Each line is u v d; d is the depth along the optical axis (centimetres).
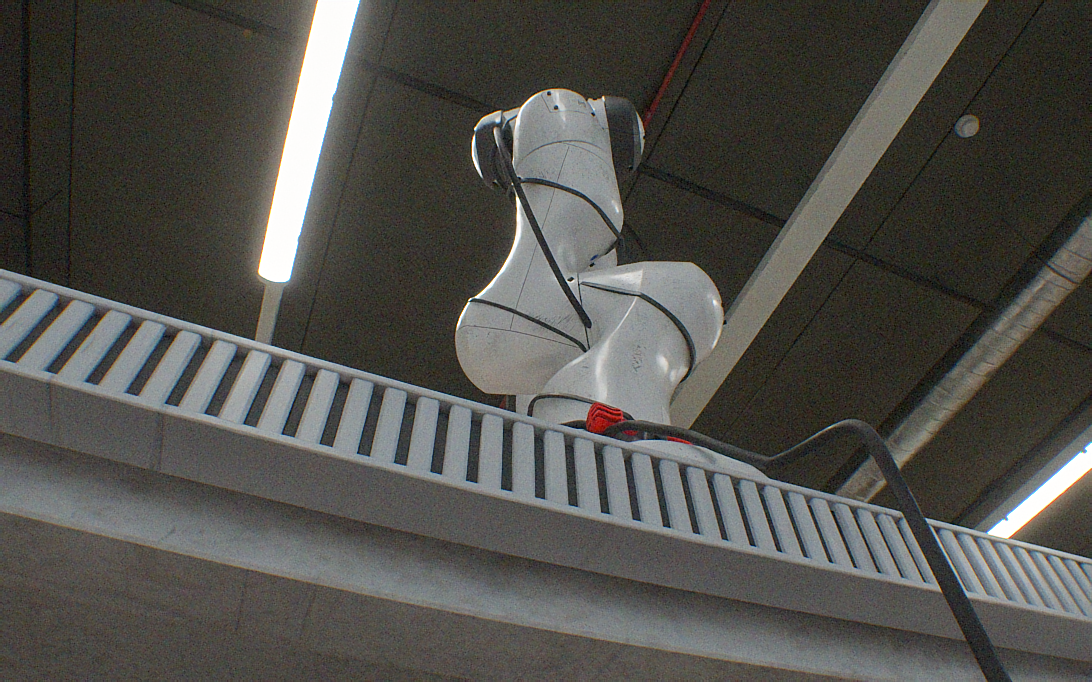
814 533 28.4
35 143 294.3
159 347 23.4
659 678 27.6
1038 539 488.3
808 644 28.8
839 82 289.6
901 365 383.9
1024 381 394.3
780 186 317.9
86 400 20.7
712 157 308.9
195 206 315.5
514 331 63.8
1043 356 383.3
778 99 293.7
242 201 314.9
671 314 61.3
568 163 71.5
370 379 25.7
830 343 373.0
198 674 36.3
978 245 338.7
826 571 26.9
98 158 299.7
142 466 22.4
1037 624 30.3
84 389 20.5
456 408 26.3
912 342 374.3
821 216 256.7
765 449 420.0
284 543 23.7
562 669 26.9
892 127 236.5
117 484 22.9
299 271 337.9
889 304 358.8
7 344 20.7
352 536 24.9
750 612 29.1
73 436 21.6
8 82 251.3
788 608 28.4
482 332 64.7
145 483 23.3
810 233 260.9
